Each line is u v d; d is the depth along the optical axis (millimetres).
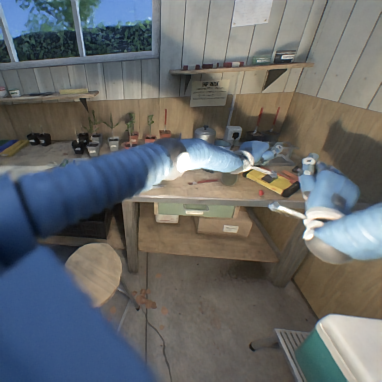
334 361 584
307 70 1149
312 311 1110
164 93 1370
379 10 788
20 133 1715
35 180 252
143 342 1042
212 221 1313
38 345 124
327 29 1019
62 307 143
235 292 1225
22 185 241
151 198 924
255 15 1086
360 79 860
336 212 469
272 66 1031
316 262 1092
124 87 1388
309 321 1071
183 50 1222
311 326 1052
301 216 513
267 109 1328
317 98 1081
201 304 1180
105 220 1406
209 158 502
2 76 1474
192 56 1231
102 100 1459
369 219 332
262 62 1067
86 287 796
